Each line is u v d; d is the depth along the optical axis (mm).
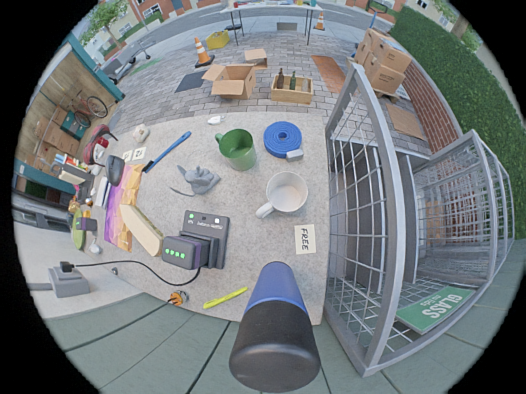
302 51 1661
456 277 241
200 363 135
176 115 1415
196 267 235
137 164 391
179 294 277
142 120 1455
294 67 1542
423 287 350
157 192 367
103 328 89
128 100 1641
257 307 120
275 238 335
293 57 1609
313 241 328
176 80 1605
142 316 202
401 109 1371
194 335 210
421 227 783
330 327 280
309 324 107
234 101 1410
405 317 188
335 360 160
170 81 1619
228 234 339
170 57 1889
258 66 1556
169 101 1490
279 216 346
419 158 473
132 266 318
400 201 148
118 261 300
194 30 2310
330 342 220
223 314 295
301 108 1362
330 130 420
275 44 1733
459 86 530
